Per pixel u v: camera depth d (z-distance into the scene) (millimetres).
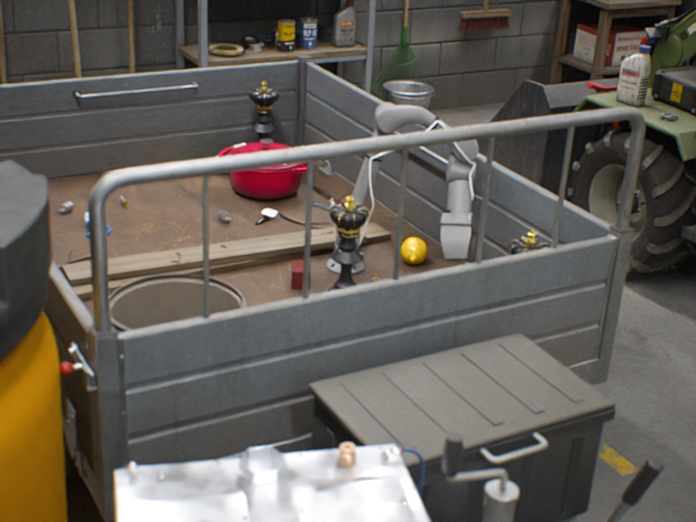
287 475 1655
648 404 3492
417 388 2072
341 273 2783
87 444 2105
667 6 6398
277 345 2121
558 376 2144
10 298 1547
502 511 1675
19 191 1703
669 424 3390
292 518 1562
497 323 2404
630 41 6462
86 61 5223
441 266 3059
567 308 2500
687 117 4112
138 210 3306
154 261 2878
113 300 2266
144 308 2355
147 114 3583
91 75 5263
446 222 2854
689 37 4477
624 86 4212
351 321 2191
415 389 2068
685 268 4494
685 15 4515
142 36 5313
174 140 3670
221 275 2924
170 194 3441
